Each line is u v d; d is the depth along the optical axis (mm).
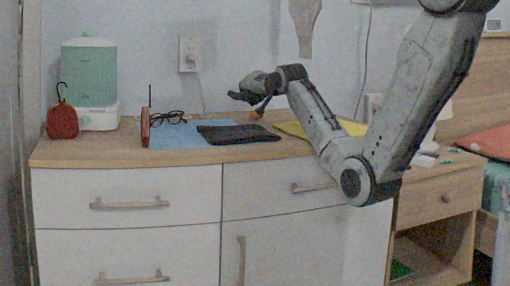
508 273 1067
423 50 577
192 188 877
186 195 873
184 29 1396
